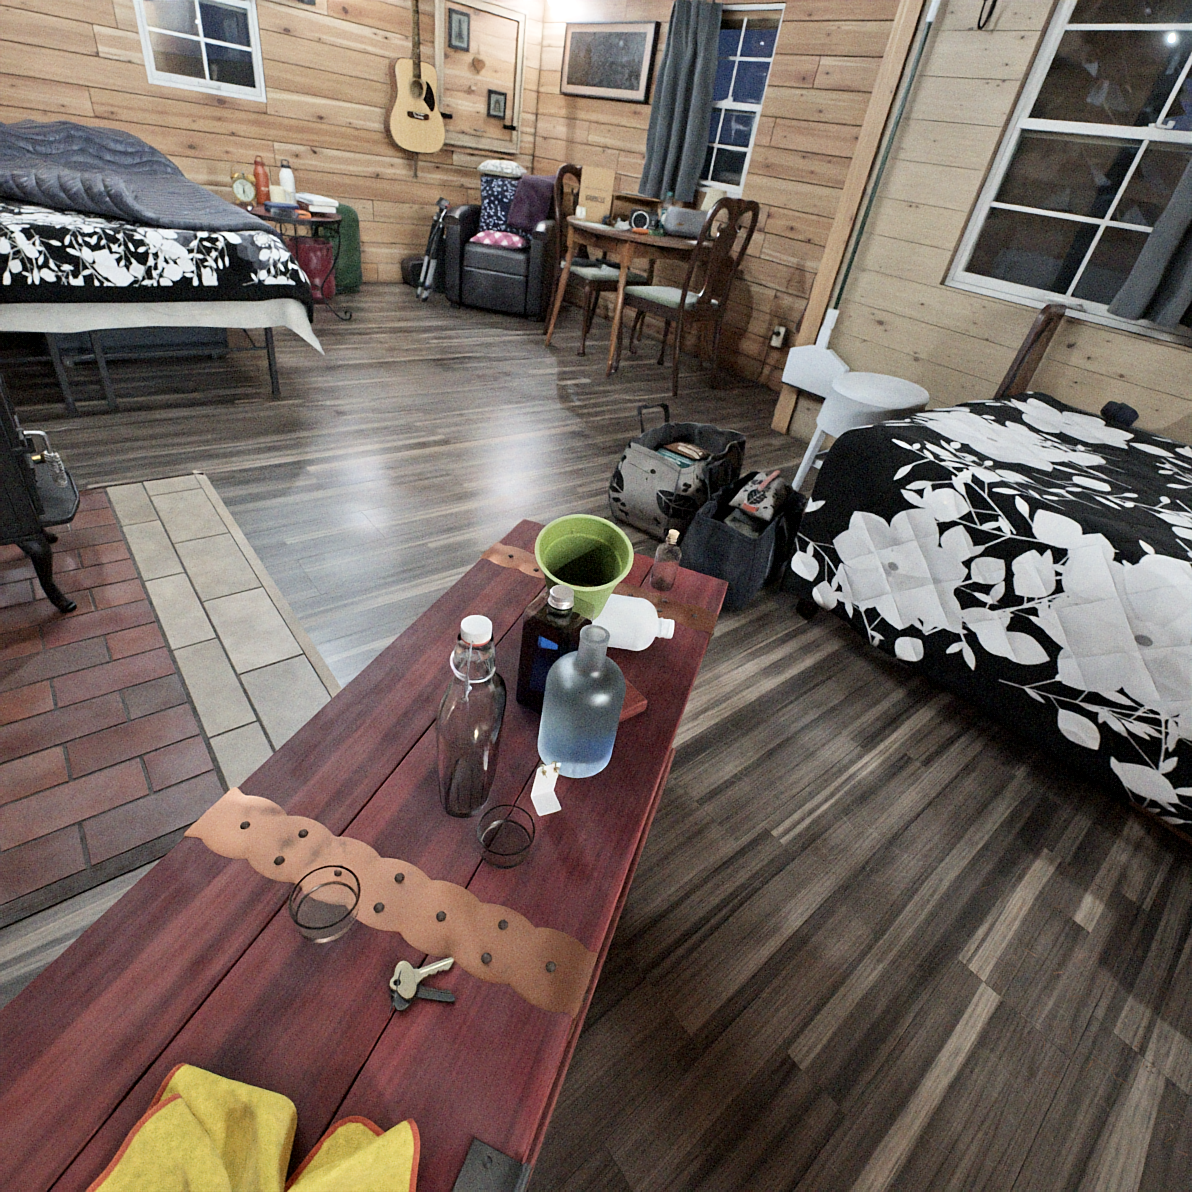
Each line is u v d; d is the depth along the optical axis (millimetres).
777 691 1660
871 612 1705
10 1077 432
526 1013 509
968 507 1465
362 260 4733
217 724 1304
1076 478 1613
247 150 3993
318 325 3738
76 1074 438
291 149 4131
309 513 2037
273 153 4083
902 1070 979
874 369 2927
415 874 587
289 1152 408
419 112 4292
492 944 546
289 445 2410
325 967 515
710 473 2155
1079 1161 916
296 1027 479
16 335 2919
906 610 1627
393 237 4790
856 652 1853
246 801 622
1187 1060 1053
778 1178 851
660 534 2188
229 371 2938
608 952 1058
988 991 1098
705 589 1057
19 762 1171
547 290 4597
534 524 1151
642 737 768
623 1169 836
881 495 1607
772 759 1463
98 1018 466
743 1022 1001
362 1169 394
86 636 1449
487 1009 507
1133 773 1334
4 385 1443
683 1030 980
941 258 2605
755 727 1540
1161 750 1285
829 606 1825
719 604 1027
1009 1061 1012
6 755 1178
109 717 1279
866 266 2837
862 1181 862
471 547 2012
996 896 1254
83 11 3292
